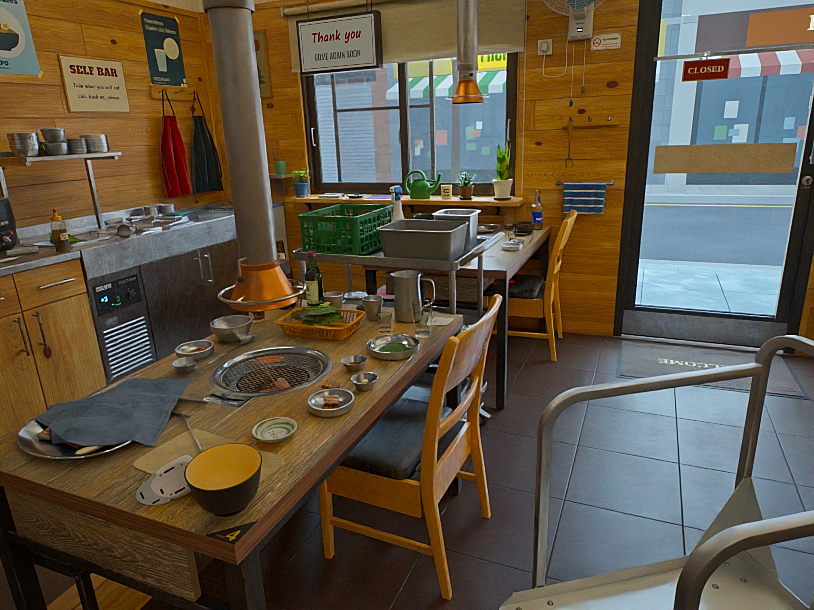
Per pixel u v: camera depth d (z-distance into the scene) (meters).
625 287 3.542
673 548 1.829
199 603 1.030
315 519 2.035
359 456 1.675
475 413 1.901
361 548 1.884
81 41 3.340
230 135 1.337
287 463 1.117
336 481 1.731
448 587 1.658
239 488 0.926
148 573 1.034
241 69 1.294
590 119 3.279
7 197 2.734
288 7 3.863
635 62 3.145
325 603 1.671
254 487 0.962
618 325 3.609
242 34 1.279
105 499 1.028
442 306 2.724
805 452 2.317
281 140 4.195
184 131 4.128
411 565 1.802
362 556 1.849
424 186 3.662
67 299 2.670
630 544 1.854
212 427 1.267
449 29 3.461
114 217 3.624
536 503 1.386
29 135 2.709
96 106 3.449
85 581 1.330
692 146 3.186
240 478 1.030
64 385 2.694
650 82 3.161
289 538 1.944
